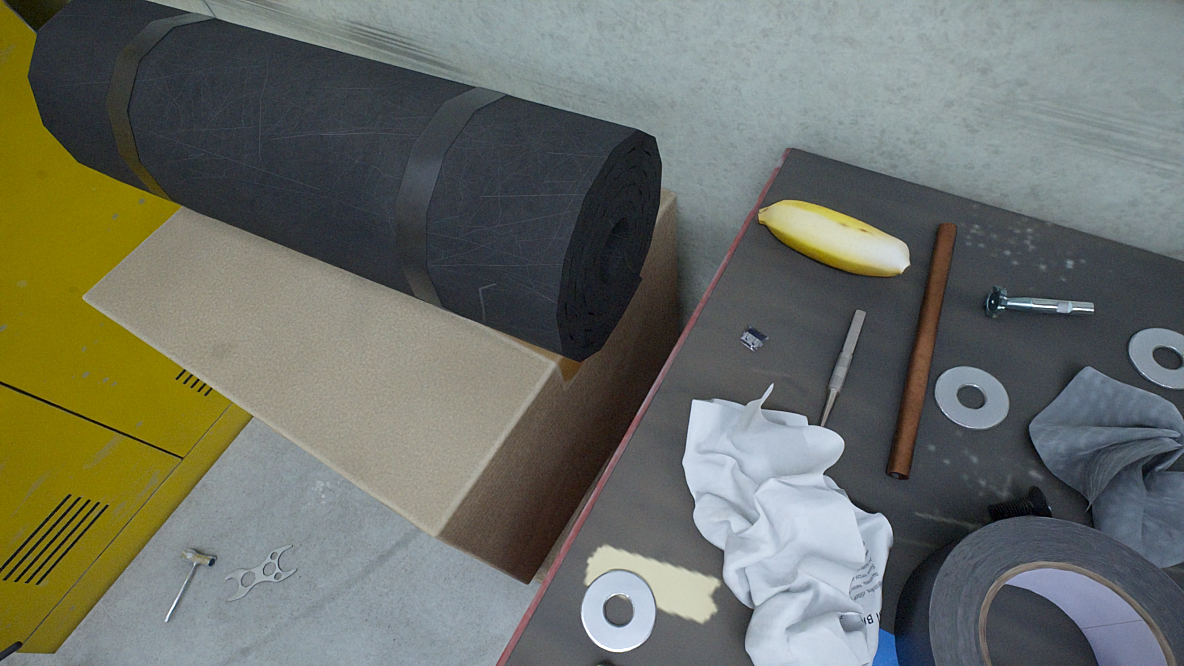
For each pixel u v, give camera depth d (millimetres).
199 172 454
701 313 440
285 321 529
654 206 472
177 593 1330
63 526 1204
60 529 1201
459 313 439
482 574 1283
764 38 447
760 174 562
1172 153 375
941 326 415
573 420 577
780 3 420
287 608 1291
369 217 401
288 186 420
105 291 567
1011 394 388
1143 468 348
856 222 415
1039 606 331
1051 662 318
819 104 470
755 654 311
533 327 394
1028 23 356
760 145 533
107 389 1174
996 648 324
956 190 473
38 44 489
